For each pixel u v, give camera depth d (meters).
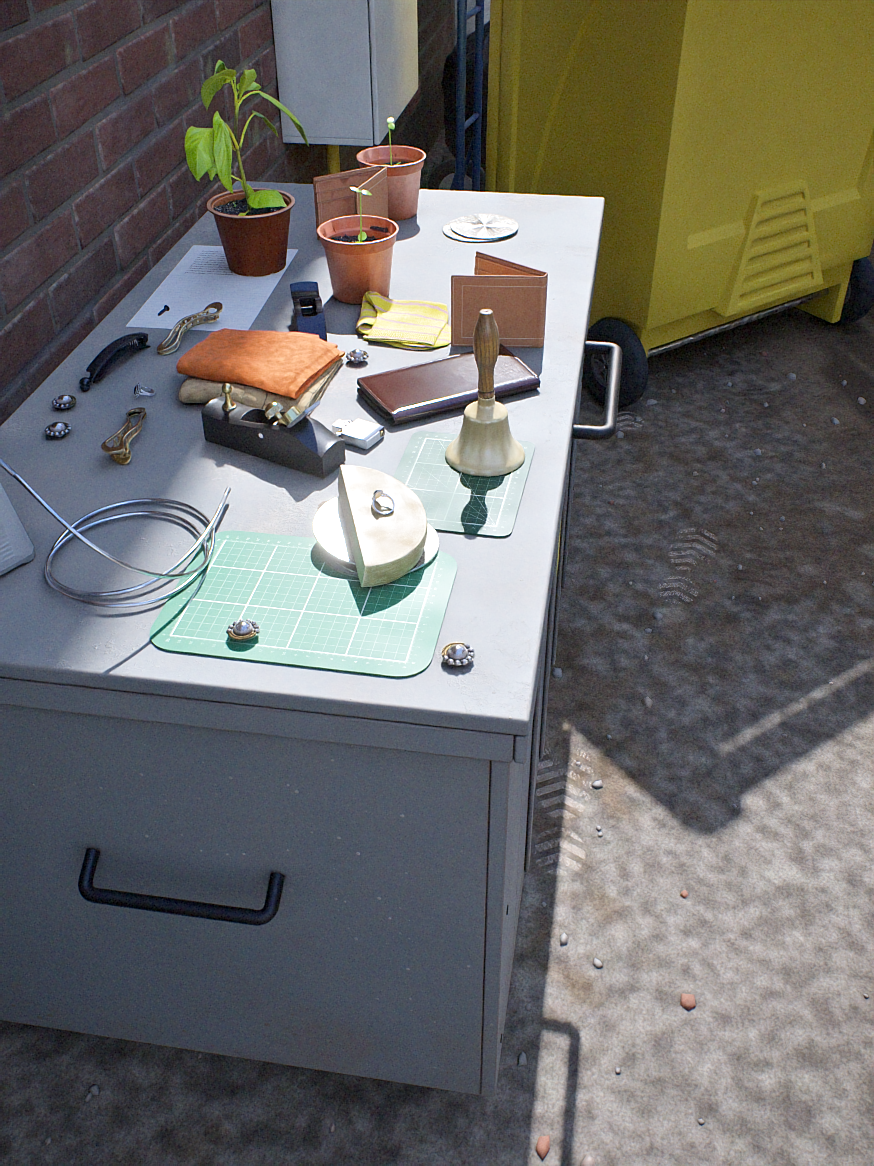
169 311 1.481
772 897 1.533
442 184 3.554
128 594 0.996
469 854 0.987
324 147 2.811
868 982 1.428
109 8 1.615
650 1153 1.259
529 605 0.979
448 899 1.029
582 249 1.645
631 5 2.197
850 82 2.482
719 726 1.796
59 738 0.986
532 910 1.520
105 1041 1.373
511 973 1.443
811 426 2.561
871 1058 1.347
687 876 1.562
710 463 2.436
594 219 1.744
